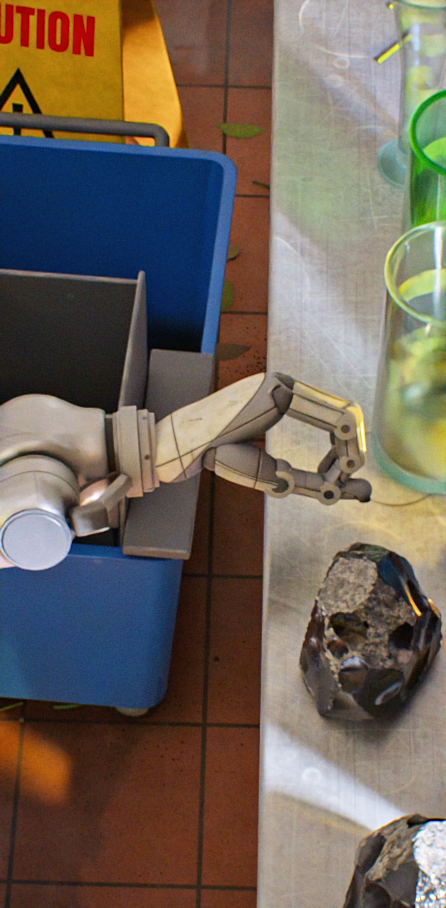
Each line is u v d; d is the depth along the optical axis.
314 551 1.924
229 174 2.801
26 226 2.917
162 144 2.843
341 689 1.798
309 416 1.838
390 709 1.818
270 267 2.103
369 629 1.777
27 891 2.710
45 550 1.794
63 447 1.833
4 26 2.920
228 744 2.824
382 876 1.666
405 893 1.648
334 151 2.181
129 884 2.717
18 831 2.754
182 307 2.990
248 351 3.170
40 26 2.910
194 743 2.824
